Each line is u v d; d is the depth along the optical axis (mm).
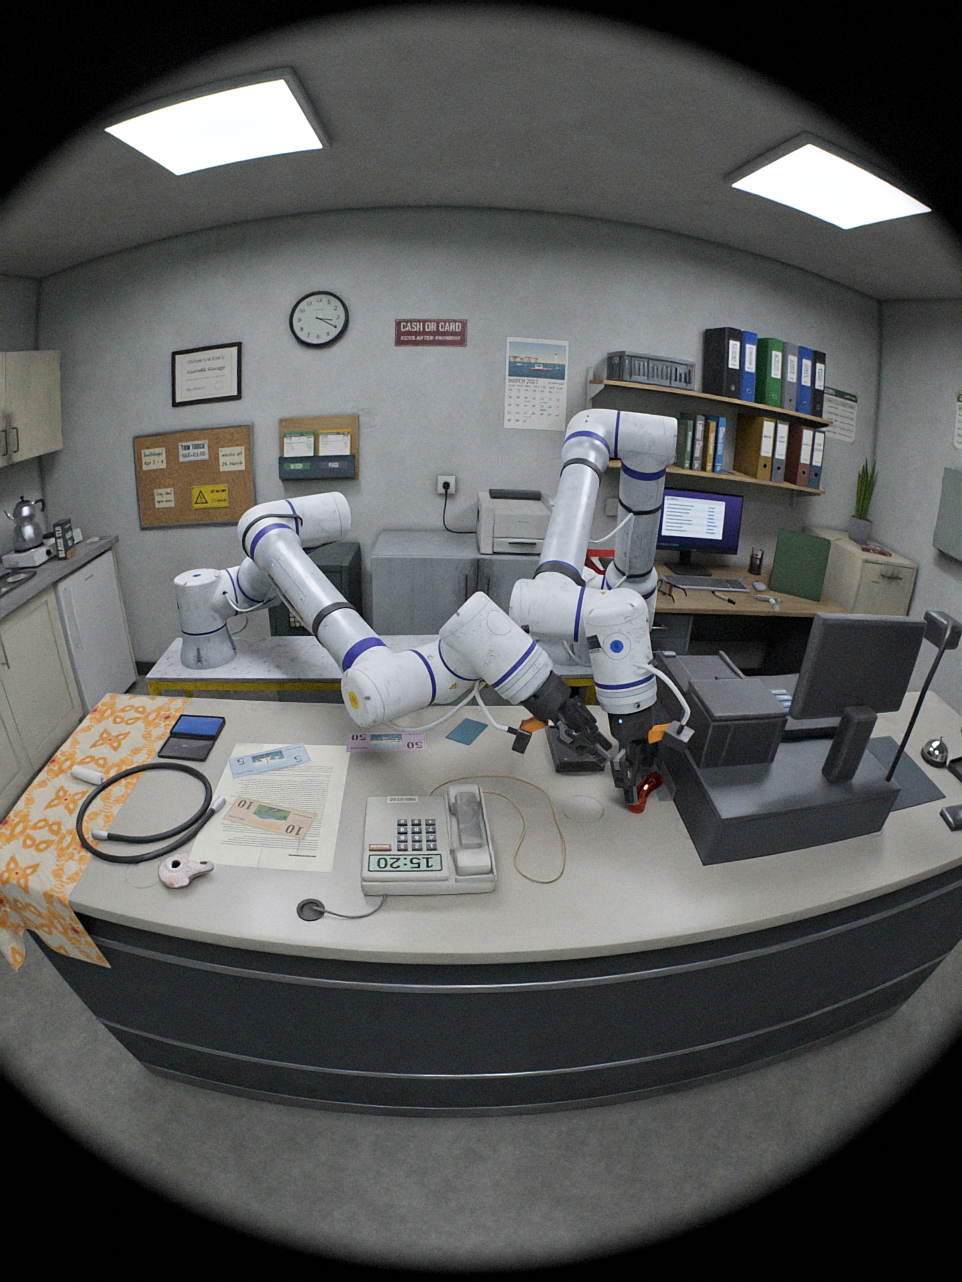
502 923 724
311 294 2319
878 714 1205
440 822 872
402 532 2840
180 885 715
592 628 871
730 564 2988
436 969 731
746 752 870
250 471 2699
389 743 1117
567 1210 791
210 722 1124
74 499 2696
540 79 937
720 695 895
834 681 774
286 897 744
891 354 2325
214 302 2324
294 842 851
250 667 1752
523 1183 881
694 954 754
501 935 704
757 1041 987
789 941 771
